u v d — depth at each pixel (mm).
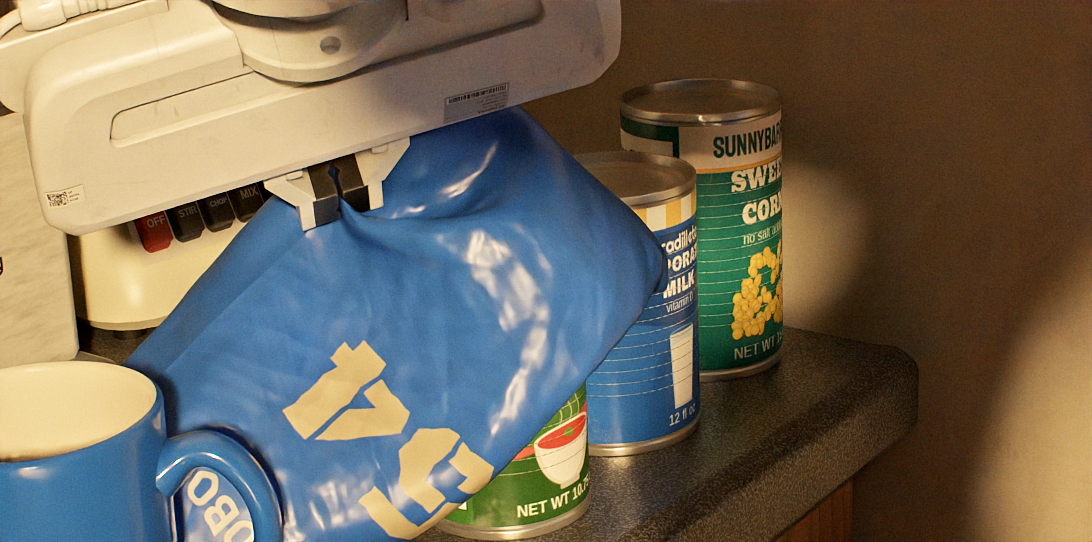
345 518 586
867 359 792
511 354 588
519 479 635
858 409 755
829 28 812
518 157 611
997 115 768
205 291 621
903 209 810
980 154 778
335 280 621
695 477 682
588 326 593
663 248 641
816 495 732
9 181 731
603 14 552
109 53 500
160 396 515
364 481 587
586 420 658
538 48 562
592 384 701
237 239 631
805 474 721
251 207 901
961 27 769
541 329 588
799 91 831
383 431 594
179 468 506
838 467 745
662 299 697
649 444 709
